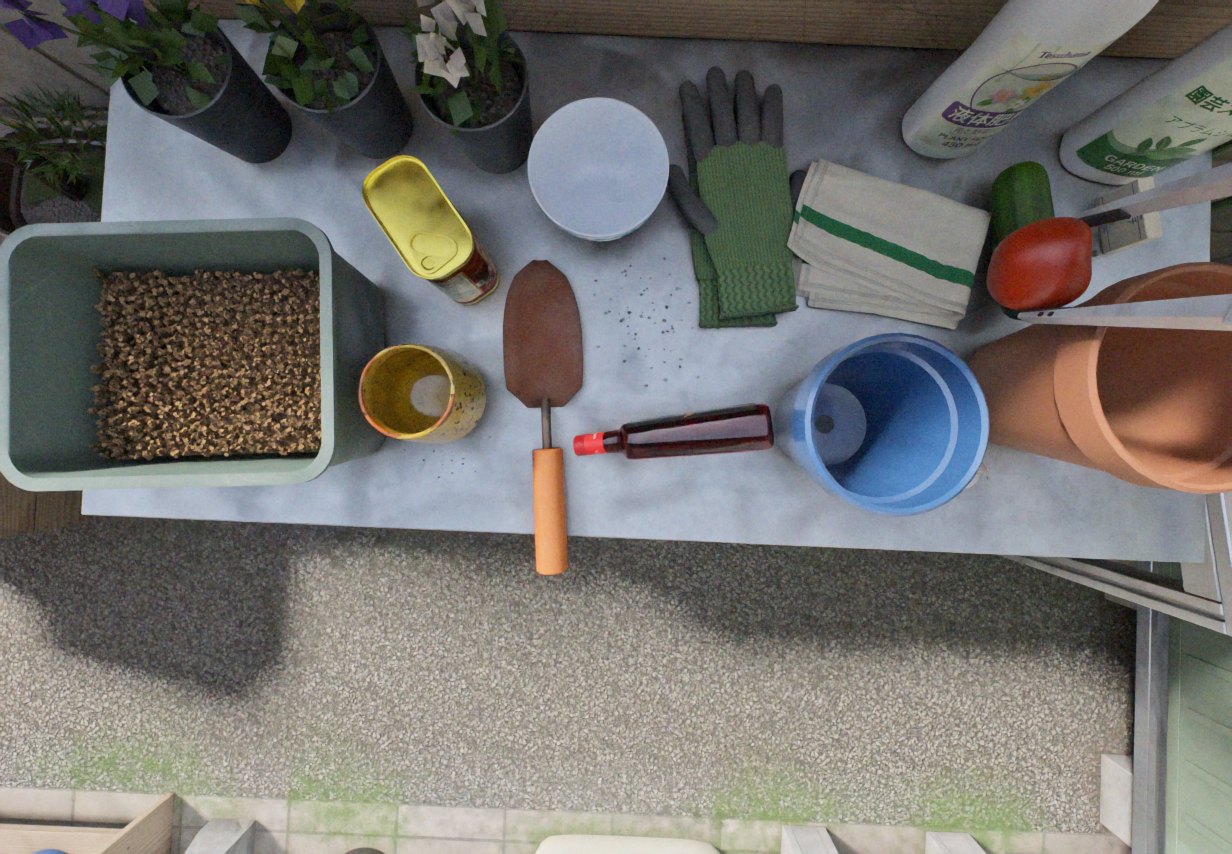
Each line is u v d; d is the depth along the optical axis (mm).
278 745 1178
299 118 421
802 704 1181
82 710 1180
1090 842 1175
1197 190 243
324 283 317
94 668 1182
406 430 373
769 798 1176
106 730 1179
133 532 1189
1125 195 394
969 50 340
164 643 1183
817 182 408
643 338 417
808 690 1182
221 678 1182
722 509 414
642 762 1177
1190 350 330
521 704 1181
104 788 1176
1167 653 1045
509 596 1186
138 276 367
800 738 1180
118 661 1182
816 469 301
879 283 410
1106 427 279
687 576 1188
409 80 421
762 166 398
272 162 420
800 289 412
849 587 1188
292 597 1186
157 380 364
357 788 1176
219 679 1182
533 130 421
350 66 349
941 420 331
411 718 1180
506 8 397
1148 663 1058
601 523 413
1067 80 422
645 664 1183
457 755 1178
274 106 395
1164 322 239
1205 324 225
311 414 362
